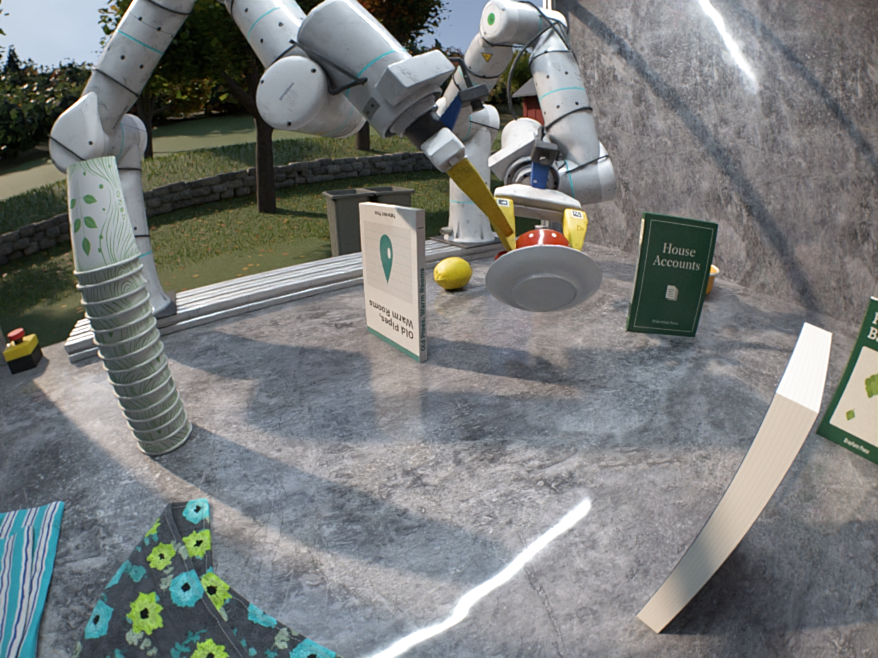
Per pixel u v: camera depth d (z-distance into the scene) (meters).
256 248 5.082
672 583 0.182
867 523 0.206
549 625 0.216
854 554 0.185
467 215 1.110
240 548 0.273
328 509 0.325
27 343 0.505
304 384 0.523
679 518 0.289
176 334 0.674
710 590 0.213
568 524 0.304
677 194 1.065
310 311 0.774
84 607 0.178
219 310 0.739
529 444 0.409
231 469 0.362
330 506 0.329
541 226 1.500
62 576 0.195
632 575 0.244
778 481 0.124
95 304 0.285
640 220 1.207
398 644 0.208
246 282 0.841
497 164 0.609
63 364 0.542
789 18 0.554
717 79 0.816
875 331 0.269
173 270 4.244
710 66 0.815
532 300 0.505
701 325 0.692
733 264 0.969
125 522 0.271
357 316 0.747
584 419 0.444
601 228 1.348
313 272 0.902
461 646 0.206
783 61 0.629
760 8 0.607
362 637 0.212
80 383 0.488
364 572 0.265
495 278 0.484
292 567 0.263
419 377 0.543
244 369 0.557
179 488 0.326
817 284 0.751
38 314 2.964
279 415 0.456
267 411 0.462
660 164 1.080
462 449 0.405
